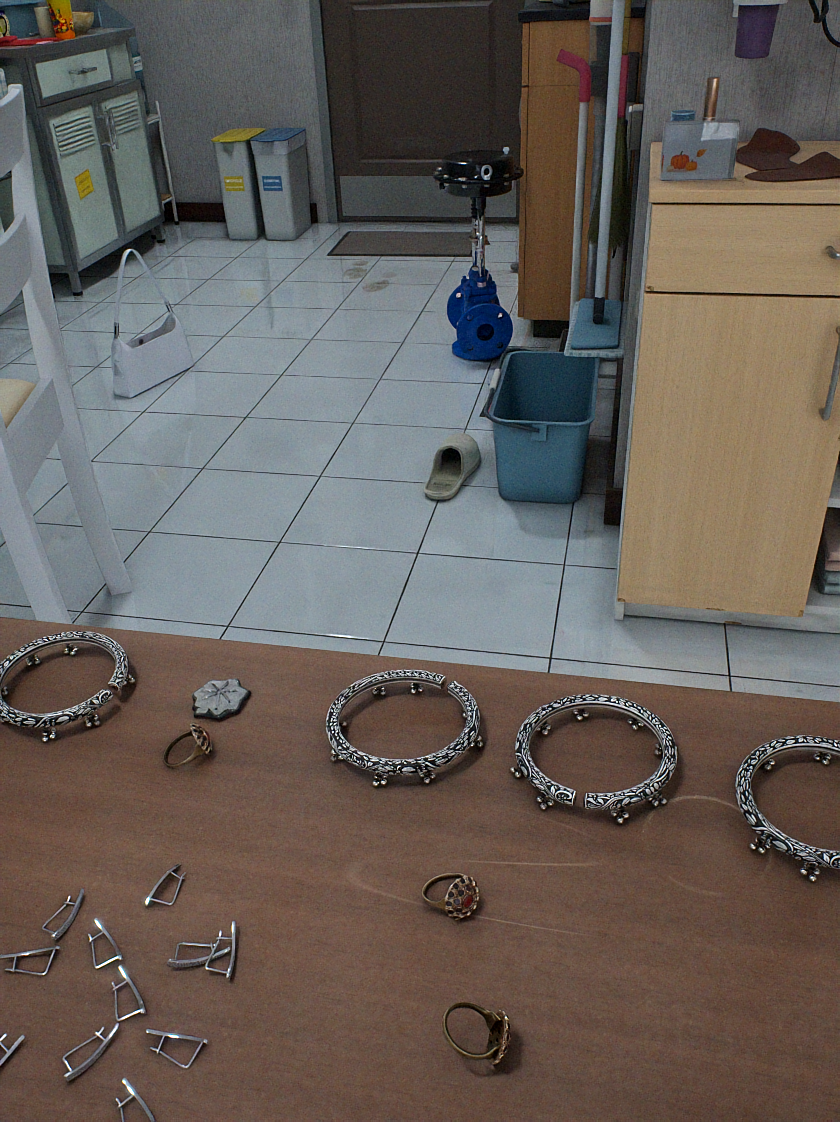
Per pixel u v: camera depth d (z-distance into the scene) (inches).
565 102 103.26
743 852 15.86
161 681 20.21
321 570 76.28
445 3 149.55
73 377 113.50
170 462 93.53
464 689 18.79
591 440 93.79
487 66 152.93
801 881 15.34
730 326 55.43
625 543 64.62
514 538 79.13
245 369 113.38
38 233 60.86
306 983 14.19
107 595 74.55
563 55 83.72
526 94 103.67
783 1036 13.22
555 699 19.22
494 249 152.42
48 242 137.35
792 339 55.10
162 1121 12.60
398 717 18.97
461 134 159.21
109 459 94.64
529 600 71.68
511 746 18.16
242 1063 13.21
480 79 154.16
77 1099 12.89
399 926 14.94
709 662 64.79
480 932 14.79
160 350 109.49
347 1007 13.84
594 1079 12.83
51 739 18.75
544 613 70.23
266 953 14.64
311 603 72.51
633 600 66.94
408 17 151.52
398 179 165.20
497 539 79.11
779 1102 12.48
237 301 135.38
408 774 17.66
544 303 115.51
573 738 18.27
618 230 82.02
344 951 14.61
